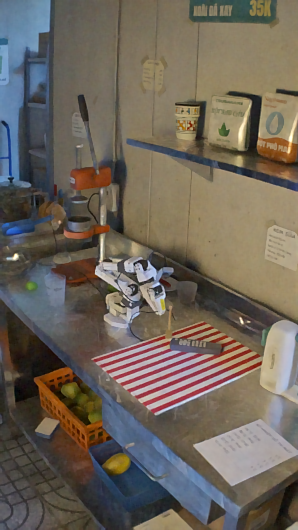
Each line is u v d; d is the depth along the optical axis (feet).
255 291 5.648
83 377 4.700
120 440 4.427
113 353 4.947
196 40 5.527
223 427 3.978
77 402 7.434
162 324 5.529
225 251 5.914
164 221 6.736
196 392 4.401
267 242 5.338
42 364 8.027
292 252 5.101
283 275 5.267
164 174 6.533
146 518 5.646
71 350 4.979
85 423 6.933
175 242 6.638
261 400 4.313
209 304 6.005
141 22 6.232
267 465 3.553
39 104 13.123
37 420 7.260
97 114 7.520
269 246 5.328
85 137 7.915
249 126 4.795
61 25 7.871
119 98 6.982
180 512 5.746
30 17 12.855
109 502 5.867
